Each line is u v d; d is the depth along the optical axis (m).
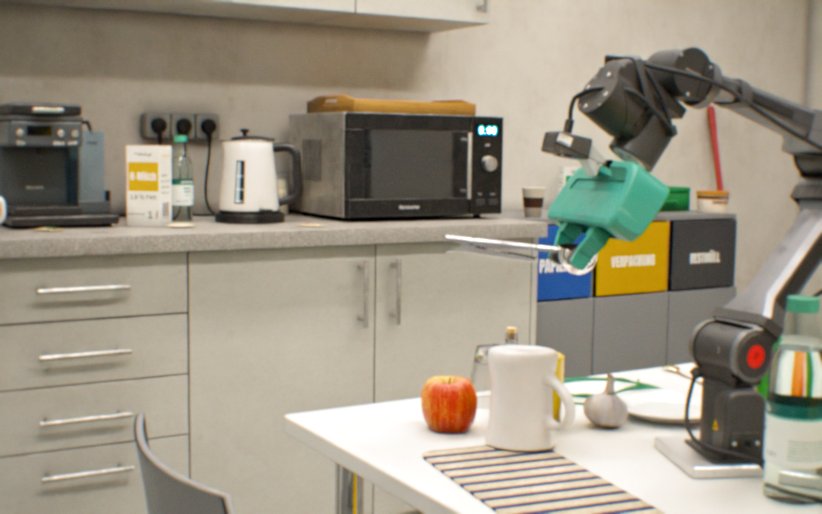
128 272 2.392
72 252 2.285
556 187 3.717
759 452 1.239
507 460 1.277
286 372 2.612
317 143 2.945
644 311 3.438
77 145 2.511
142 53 2.945
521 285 2.951
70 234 2.354
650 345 3.465
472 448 1.326
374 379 2.743
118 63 2.914
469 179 2.929
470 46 3.487
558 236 1.220
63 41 2.835
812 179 1.342
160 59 2.973
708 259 3.567
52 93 2.833
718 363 1.263
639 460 1.295
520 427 1.312
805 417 1.115
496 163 2.996
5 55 2.763
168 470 1.033
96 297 2.360
